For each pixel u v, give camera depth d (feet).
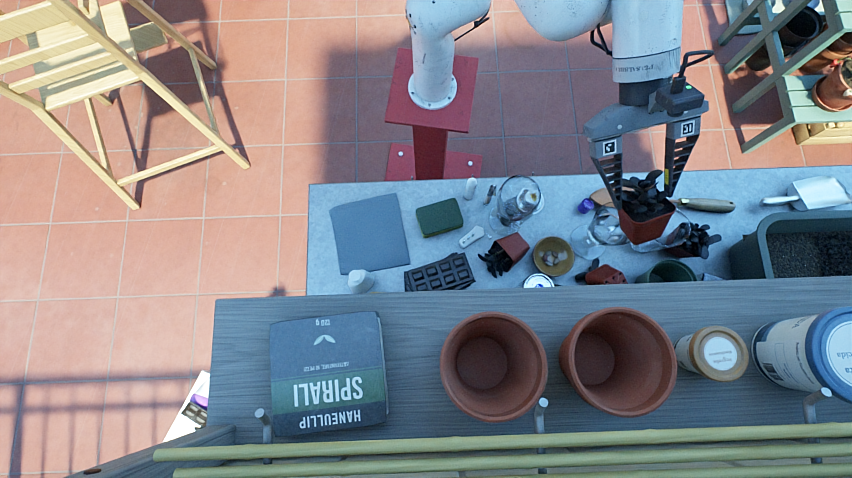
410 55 3.815
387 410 1.591
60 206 6.227
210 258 6.047
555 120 6.493
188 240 6.106
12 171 6.351
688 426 1.630
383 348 1.699
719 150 6.373
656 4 1.574
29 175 6.336
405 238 3.200
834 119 5.396
